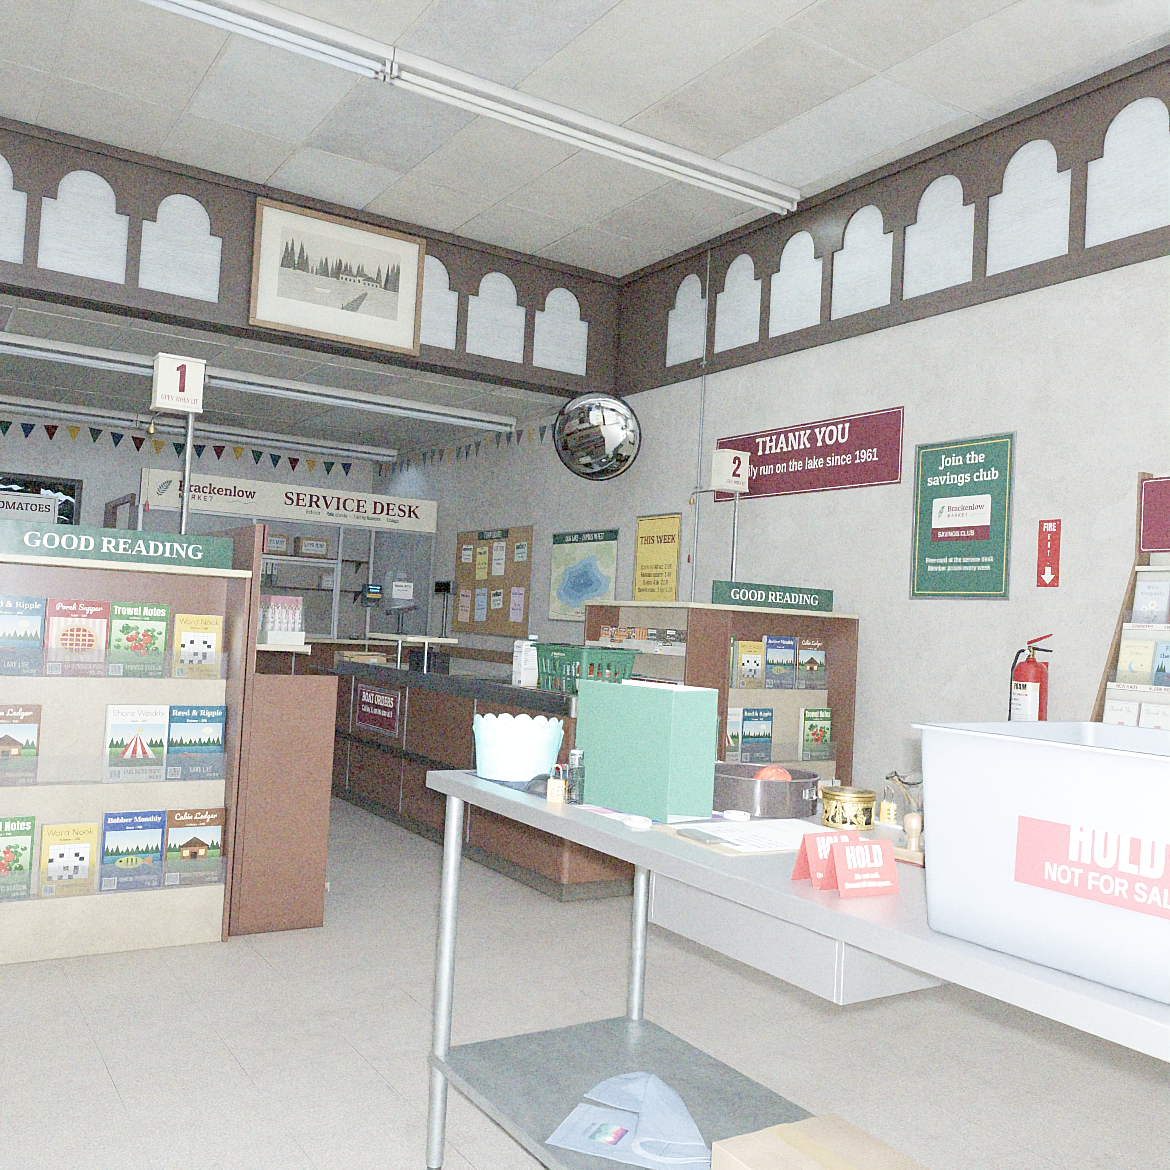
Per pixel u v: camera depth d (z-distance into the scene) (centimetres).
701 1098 217.6
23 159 580.8
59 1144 238.6
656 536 731.8
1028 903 117.0
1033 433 494.0
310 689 410.8
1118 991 108.6
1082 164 479.7
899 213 567.3
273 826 403.1
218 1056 289.5
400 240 692.8
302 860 409.0
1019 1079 302.8
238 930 396.2
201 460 1082.3
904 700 546.4
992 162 520.1
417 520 1016.5
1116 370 462.1
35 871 364.3
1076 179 481.7
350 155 601.1
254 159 613.1
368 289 681.2
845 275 599.8
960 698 518.1
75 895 365.1
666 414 732.4
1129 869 107.6
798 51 469.5
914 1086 294.2
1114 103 468.6
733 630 548.0
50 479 1014.9
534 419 882.5
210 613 410.6
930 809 127.6
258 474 1112.6
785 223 641.3
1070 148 485.2
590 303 773.8
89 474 1027.4
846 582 584.7
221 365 748.1
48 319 648.5
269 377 771.7
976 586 514.0
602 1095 215.8
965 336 529.3
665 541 722.9
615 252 734.3
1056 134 491.7
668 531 720.8
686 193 628.5
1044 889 115.4
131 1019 311.9
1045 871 114.8
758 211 649.5
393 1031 313.4
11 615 370.9
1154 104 455.2
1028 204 503.8
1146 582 431.1
